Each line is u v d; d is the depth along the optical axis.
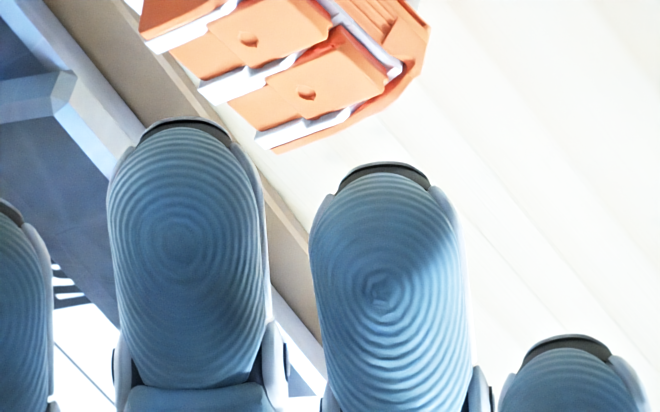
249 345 0.171
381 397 0.162
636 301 0.290
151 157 0.164
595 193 0.271
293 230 0.292
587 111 0.257
